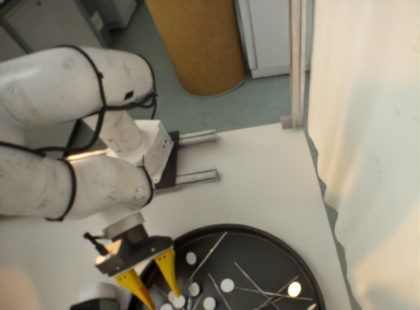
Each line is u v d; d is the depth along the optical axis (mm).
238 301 479
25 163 231
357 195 374
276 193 610
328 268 515
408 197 234
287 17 1578
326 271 512
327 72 460
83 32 1873
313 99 580
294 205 593
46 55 216
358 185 366
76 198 304
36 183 241
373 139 297
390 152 257
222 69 1726
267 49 1762
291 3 419
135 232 427
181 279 502
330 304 477
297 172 640
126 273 427
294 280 499
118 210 412
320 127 597
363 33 249
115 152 527
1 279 501
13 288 491
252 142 693
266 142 692
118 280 423
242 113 1787
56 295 486
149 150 552
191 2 1282
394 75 226
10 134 225
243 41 2299
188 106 1849
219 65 1688
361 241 400
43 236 559
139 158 540
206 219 579
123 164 372
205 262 521
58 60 217
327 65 450
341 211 499
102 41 2114
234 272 510
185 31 1415
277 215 581
